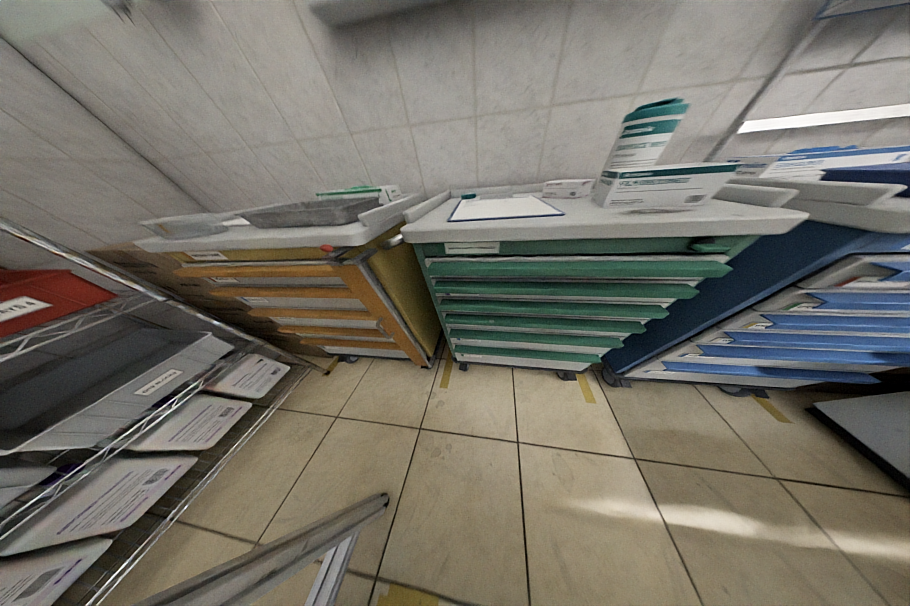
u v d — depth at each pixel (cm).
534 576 49.9
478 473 67.6
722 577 47.8
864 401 60.1
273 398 97.6
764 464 64.1
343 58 46.7
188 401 64.5
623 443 71.4
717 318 44.0
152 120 62.0
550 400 86.2
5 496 37.4
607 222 28.9
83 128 61.2
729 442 69.3
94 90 57.5
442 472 68.5
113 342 63.7
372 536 57.6
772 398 80.0
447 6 39.5
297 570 32.4
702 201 32.1
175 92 55.6
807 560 48.8
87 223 62.5
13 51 52.0
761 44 38.8
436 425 81.3
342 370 108.4
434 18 40.8
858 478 59.7
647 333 62.5
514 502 61.1
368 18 41.3
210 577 24.0
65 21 47.2
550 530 55.9
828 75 40.7
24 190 53.9
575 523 56.7
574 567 50.6
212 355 64.4
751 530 53.3
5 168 51.8
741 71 41.7
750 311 39.7
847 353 45.8
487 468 68.5
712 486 60.7
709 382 71.8
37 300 39.0
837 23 36.1
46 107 56.1
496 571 51.0
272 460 75.4
